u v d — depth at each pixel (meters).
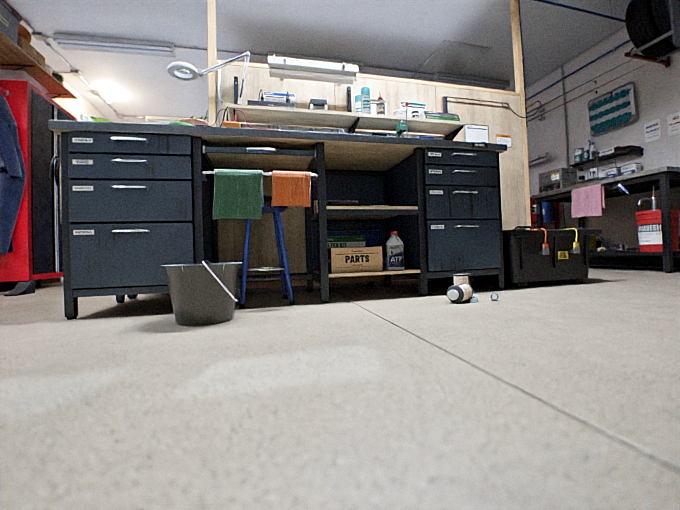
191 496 0.349
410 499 0.337
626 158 3.594
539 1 2.893
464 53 4.032
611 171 3.607
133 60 3.924
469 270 1.928
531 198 4.290
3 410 0.554
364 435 0.463
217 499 0.344
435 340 0.940
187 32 3.477
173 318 1.404
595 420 0.471
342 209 1.750
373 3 3.167
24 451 0.431
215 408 0.558
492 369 0.697
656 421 0.457
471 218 1.910
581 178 3.819
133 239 1.475
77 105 4.582
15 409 0.558
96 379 0.702
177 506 0.334
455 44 3.829
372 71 4.412
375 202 2.359
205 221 1.865
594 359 0.726
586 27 3.551
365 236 2.251
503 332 0.997
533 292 1.833
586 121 4.039
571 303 1.440
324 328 1.139
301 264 2.303
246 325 1.225
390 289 2.227
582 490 0.335
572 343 0.853
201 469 0.395
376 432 0.469
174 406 0.568
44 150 3.147
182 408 0.560
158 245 1.501
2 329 1.242
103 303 1.943
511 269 2.061
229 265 1.271
